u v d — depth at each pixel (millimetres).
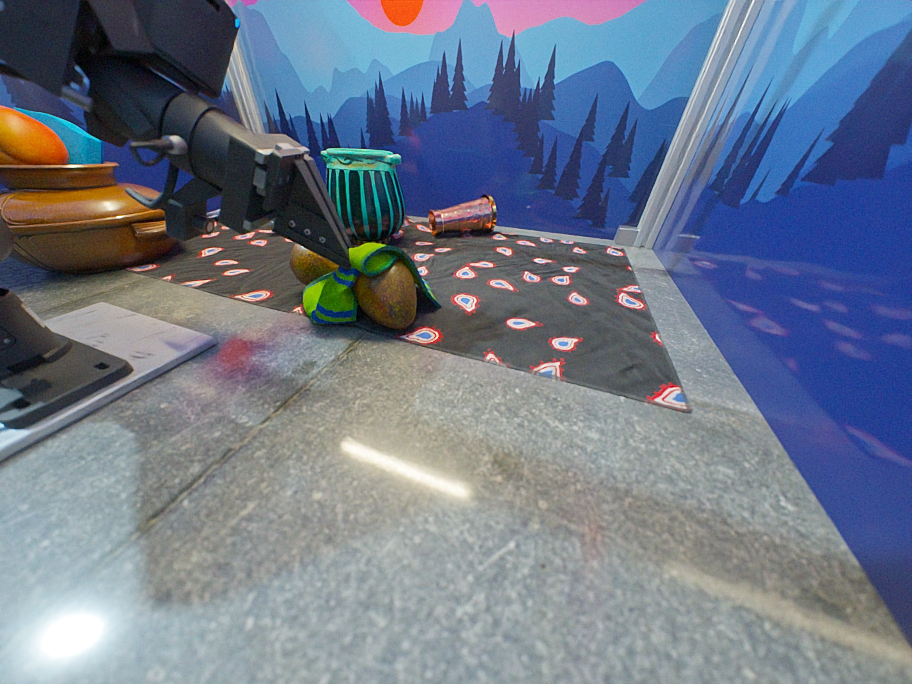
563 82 567
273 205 244
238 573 145
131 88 199
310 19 655
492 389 259
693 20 469
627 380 274
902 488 146
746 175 353
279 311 362
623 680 119
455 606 137
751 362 270
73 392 217
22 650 120
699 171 493
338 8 625
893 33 210
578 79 557
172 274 445
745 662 124
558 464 200
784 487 191
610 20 500
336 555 153
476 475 192
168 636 125
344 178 482
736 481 194
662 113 542
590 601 140
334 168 483
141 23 187
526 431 223
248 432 214
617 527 168
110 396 231
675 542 162
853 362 184
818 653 127
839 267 209
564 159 636
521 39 553
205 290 402
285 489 180
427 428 222
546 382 269
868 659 126
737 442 220
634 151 587
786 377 230
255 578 143
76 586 138
